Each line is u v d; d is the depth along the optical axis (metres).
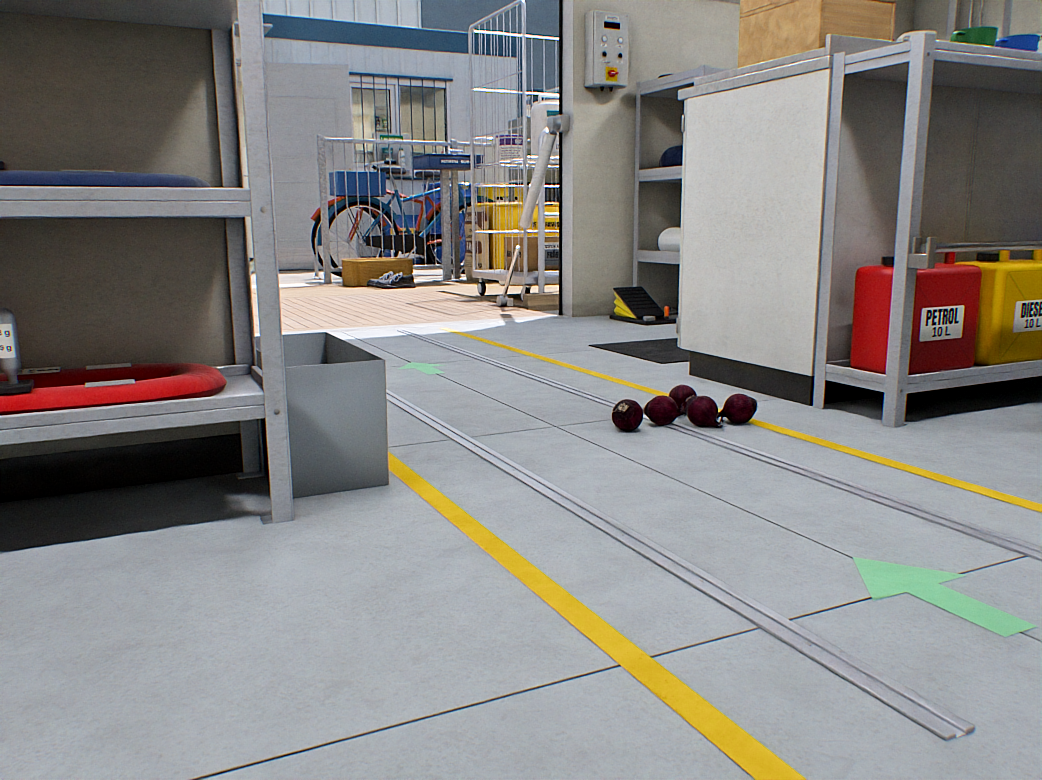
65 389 1.294
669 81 4.034
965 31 2.512
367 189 7.026
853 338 2.180
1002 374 2.171
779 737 0.820
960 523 1.377
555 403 2.325
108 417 1.280
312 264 8.888
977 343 2.252
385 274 6.488
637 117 4.295
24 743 0.820
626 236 4.455
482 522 1.411
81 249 1.518
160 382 1.350
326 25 8.737
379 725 0.845
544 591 1.144
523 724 0.844
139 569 1.231
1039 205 2.535
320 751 0.804
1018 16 4.495
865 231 2.249
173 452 1.645
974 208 2.415
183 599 1.131
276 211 8.729
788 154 2.254
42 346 1.517
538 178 4.406
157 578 1.199
